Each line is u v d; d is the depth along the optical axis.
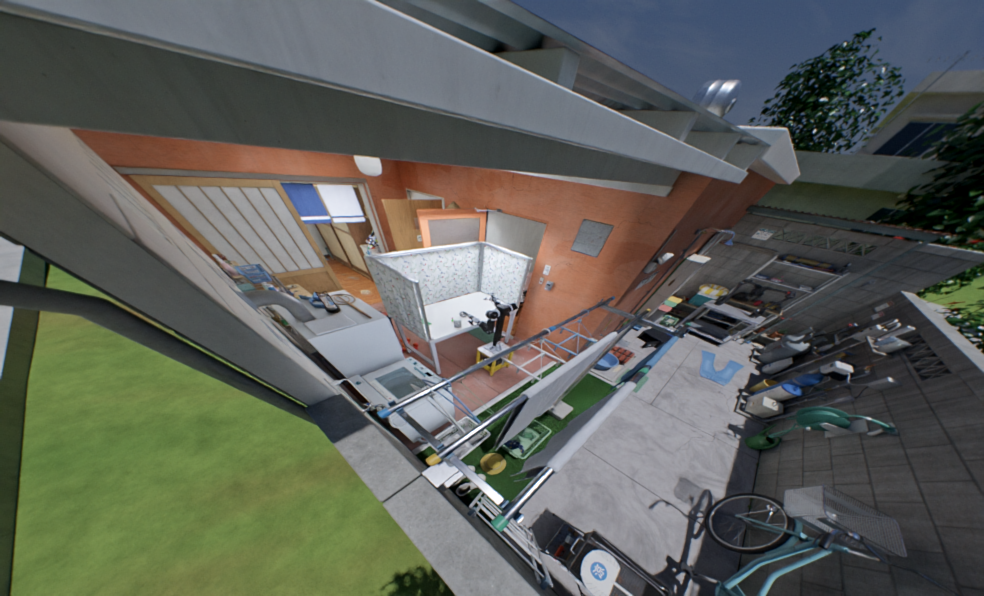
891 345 2.299
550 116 0.311
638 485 2.125
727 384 3.354
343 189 2.716
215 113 0.315
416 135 0.469
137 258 0.383
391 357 1.882
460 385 2.818
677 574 1.672
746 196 2.450
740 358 3.909
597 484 2.094
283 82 0.331
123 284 0.394
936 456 1.455
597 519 1.884
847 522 1.390
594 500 1.990
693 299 4.414
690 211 1.528
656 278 2.633
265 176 2.169
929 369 1.974
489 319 2.108
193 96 0.297
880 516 1.296
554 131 0.331
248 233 2.385
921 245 2.567
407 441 2.216
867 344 2.724
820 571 1.401
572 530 1.590
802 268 3.496
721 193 1.697
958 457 1.380
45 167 0.290
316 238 4.988
